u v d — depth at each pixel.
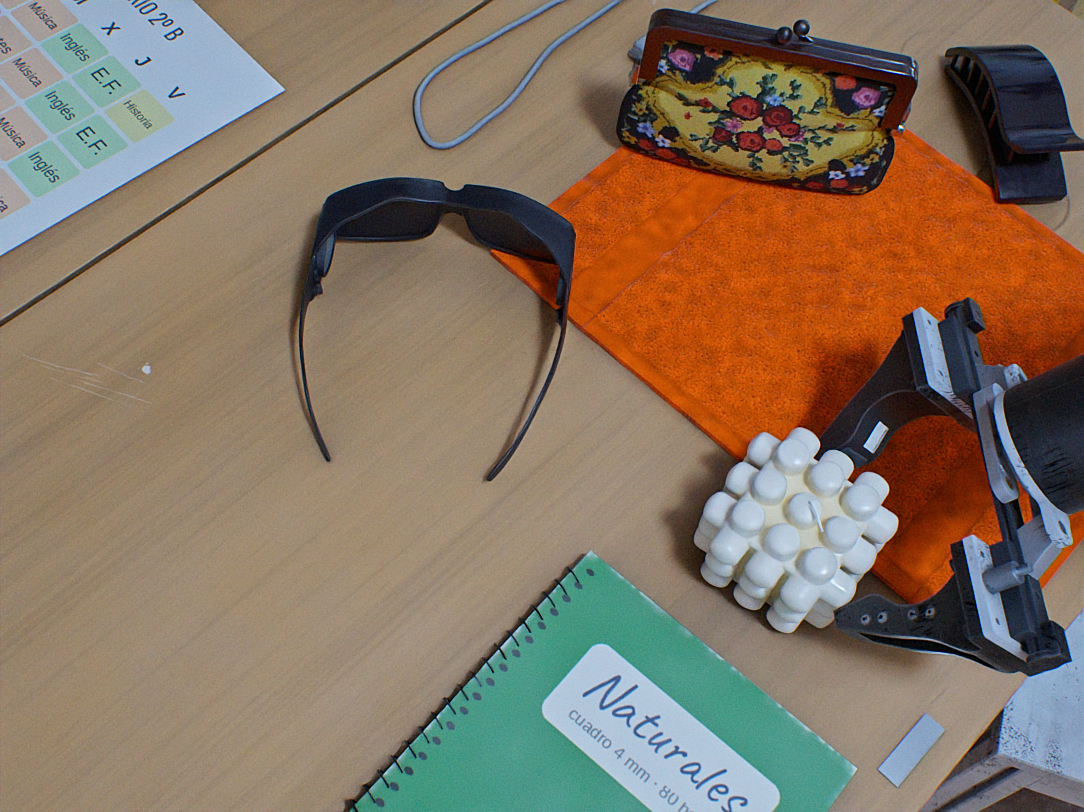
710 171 0.713
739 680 0.569
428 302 0.663
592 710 0.557
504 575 0.595
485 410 0.635
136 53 0.727
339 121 0.716
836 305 0.676
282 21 0.749
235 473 0.609
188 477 0.606
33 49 0.722
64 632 0.566
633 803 0.540
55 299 0.647
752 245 0.691
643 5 0.777
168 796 0.536
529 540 0.604
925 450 0.638
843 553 0.552
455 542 0.601
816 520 0.551
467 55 0.747
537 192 0.703
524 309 0.666
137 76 0.719
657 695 0.563
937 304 0.682
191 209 0.680
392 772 0.538
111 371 0.630
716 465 0.631
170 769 0.541
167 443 0.614
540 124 0.726
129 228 0.671
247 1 0.754
